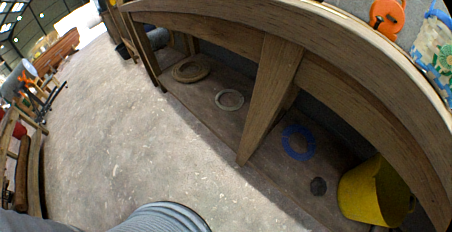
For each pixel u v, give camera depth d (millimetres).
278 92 241
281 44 172
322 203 501
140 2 300
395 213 200
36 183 459
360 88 122
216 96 903
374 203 245
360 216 308
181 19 312
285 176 607
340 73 137
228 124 789
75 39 2770
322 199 513
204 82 999
